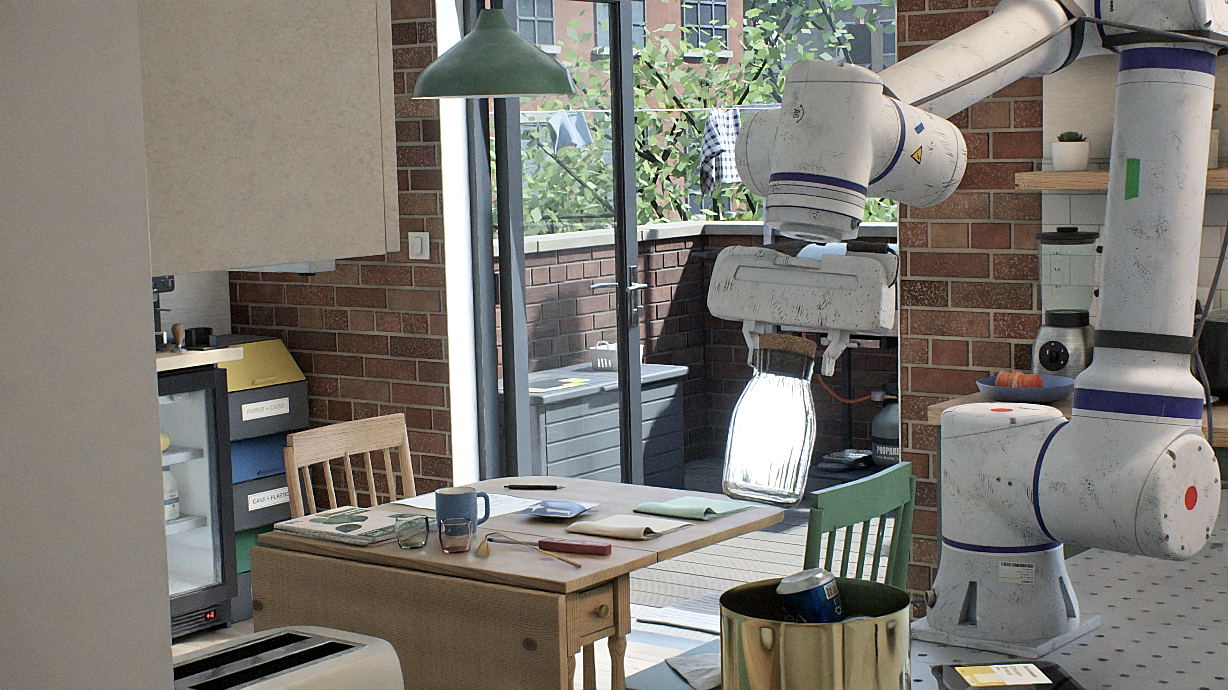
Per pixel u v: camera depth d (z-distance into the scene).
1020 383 4.242
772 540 7.151
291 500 4.331
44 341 1.293
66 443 1.312
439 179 5.935
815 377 8.581
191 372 5.855
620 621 3.592
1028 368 4.809
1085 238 4.425
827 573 2.033
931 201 2.048
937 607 2.514
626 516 3.936
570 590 3.407
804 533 7.257
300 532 3.849
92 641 1.338
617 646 3.602
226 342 6.276
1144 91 2.340
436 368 6.029
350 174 1.570
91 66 1.313
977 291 4.871
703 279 9.131
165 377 5.749
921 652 2.464
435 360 6.034
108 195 1.330
